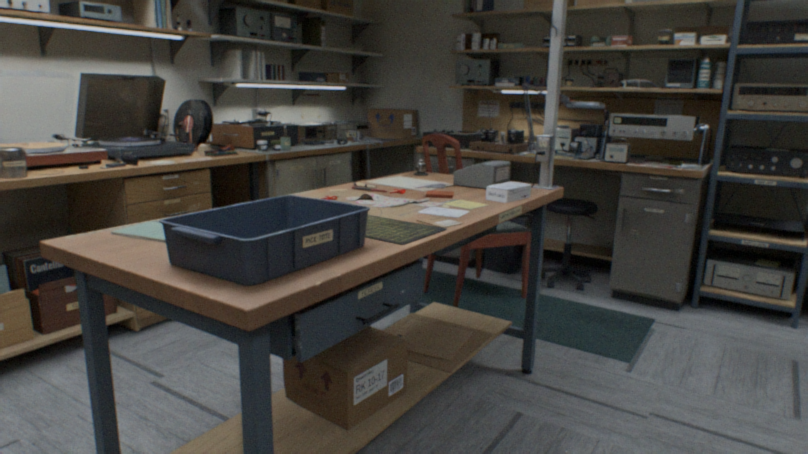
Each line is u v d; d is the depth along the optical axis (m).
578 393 2.402
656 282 3.320
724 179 3.199
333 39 4.691
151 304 1.262
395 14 4.762
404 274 1.491
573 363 2.670
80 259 1.290
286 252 1.162
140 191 2.747
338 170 3.976
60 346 2.720
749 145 3.526
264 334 1.100
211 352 2.695
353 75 4.974
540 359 2.703
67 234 3.124
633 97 3.814
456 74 4.279
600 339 2.934
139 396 2.299
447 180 2.511
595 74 3.958
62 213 3.085
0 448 1.951
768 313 3.356
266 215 1.469
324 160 3.837
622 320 3.191
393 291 1.458
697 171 3.070
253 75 3.766
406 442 2.038
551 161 2.333
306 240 1.204
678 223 3.194
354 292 1.315
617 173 3.353
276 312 1.048
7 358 2.590
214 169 3.775
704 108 3.601
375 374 1.795
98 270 1.253
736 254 3.508
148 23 3.150
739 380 2.545
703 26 3.453
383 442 2.035
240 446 1.643
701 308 3.411
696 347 2.873
